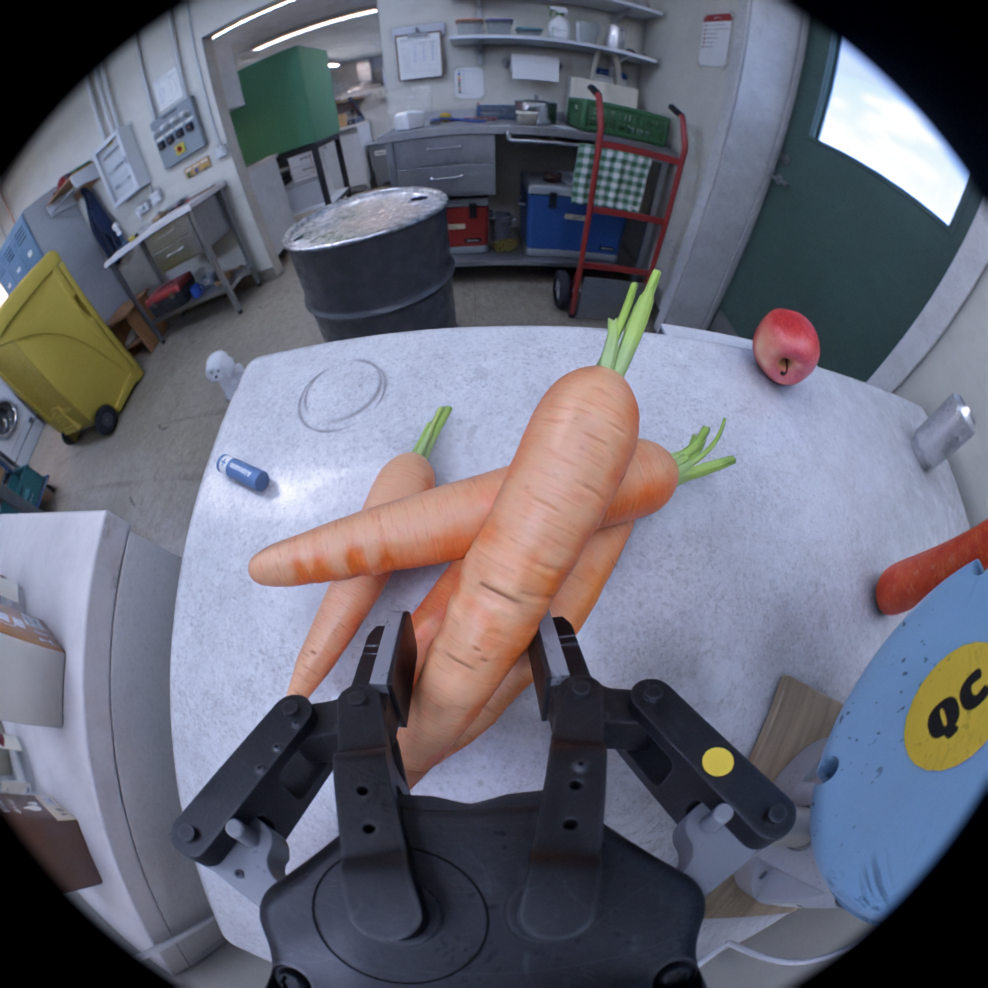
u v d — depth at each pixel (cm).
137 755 12.2
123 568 16.8
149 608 19.0
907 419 25.9
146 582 19.2
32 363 61.1
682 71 49.4
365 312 81.3
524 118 85.9
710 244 100.9
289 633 17.4
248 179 123.3
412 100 98.2
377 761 5.7
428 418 23.6
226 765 5.1
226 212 129.6
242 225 146.6
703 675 16.0
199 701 14.9
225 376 126.8
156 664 18.2
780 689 14.5
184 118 55.2
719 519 20.1
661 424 23.3
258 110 104.7
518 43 63.8
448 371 25.5
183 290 150.1
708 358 26.8
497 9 44.6
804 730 12.6
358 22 106.5
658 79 65.4
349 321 83.8
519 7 42.7
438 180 110.0
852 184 30.5
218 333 168.3
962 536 7.0
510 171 145.0
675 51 42.4
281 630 17.5
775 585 17.9
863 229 36.8
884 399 27.1
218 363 119.4
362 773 5.4
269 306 174.7
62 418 107.2
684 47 36.7
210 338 167.0
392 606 18.3
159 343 176.7
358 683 9.0
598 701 7.6
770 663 15.7
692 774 5.2
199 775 12.5
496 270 176.8
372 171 279.4
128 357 141.4
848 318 58.1
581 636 17.4
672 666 16.4
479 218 138.9
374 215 72.8
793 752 12.0
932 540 17.6
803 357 20.5
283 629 17.5
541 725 15.4
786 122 36.9
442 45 66.5
